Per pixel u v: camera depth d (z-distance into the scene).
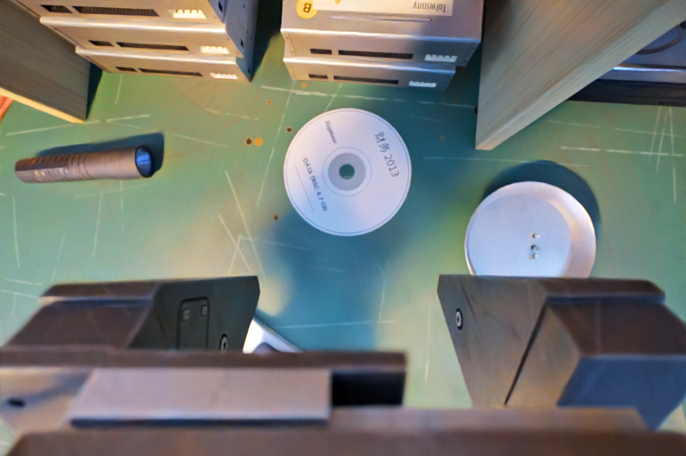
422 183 0.338
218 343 0.119
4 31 0.275
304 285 0.343
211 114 0.351
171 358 0.063
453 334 0.147
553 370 0.076
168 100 0.354
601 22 0.158
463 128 0.336
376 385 0.063
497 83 0.286
